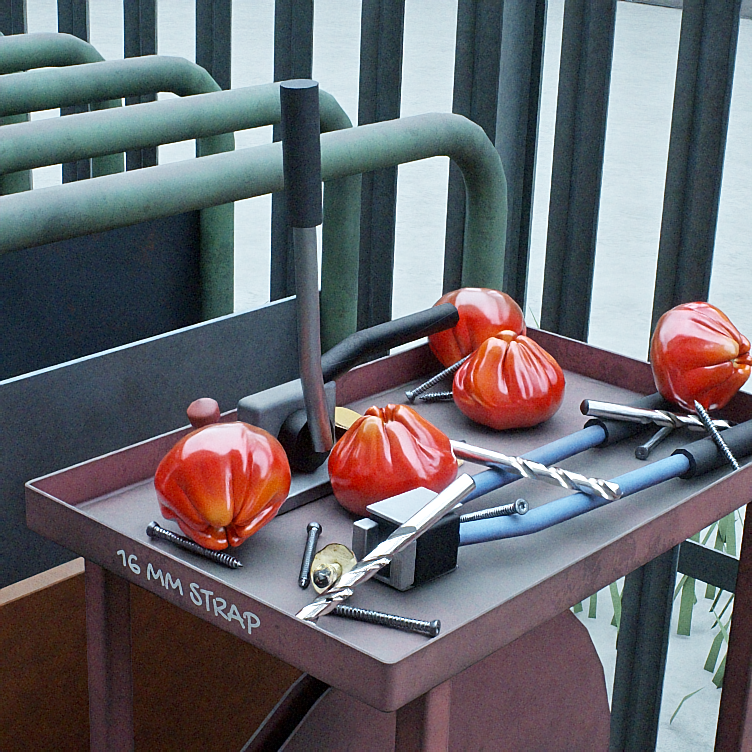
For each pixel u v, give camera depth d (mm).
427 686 949
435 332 1308
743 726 1345
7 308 1763
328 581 996
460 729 1347
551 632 1420
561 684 1458
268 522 1096
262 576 1075
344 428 1284
